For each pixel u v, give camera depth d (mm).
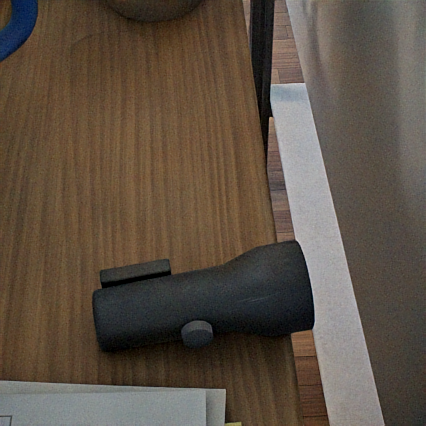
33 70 533
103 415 353
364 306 668
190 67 533
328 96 770
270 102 1658
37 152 482
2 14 575
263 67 1615
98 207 452
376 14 584
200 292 374
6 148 484
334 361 1241
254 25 1549
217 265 424
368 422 1174
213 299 373
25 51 547
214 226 442
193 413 353
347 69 684
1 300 411
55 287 416
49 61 539
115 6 570
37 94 517
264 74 1620
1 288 416
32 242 436
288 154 1542
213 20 567
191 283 376
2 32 469
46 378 381
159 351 390
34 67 535
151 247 432
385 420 619
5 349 391
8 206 453
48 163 475
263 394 374
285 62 2119
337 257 1375
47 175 469
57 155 480
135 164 474
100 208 451
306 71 881
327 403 1196
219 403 362
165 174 468
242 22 566
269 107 1673
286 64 2113
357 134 661
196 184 463
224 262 425
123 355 388
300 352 1537
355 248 690
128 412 354
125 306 373
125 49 547
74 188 462
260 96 1663
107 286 390
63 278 419
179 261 426
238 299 372
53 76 529
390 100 559
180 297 374
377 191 607
